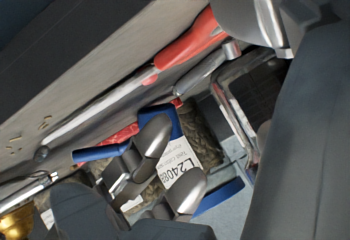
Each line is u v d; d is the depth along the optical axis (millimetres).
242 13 229
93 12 312
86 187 211
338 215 123
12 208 1092
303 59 156
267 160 139
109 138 800
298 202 128
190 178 516
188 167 882
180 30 386
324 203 125
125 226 576
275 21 223
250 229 133
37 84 346
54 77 338
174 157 885
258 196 136
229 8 234
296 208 128
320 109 139
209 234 169
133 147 575
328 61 150
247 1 225
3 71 357
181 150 883
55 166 786
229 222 1112
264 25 225
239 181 904
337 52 151
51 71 338
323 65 150
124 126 782
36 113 386
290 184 131
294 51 207
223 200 881
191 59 536
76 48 324
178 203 520
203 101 1050
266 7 221
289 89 150
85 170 1199
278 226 128
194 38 386
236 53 530
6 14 380
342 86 141
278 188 133
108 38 312
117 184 567
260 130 268
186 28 390
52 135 471
